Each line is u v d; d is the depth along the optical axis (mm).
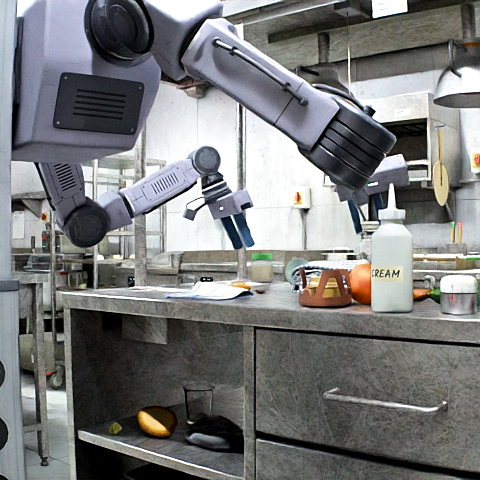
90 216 1363
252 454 1248
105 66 917
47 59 862
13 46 907
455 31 1608
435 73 3471
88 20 895
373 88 3715
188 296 1410
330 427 1138
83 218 1356
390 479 1063
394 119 3164
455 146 3329
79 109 914
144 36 835
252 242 1485
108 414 1697
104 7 870
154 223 4859
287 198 4109
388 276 1077
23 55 926
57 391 4232
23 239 5980
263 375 1229
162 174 1448
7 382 895
